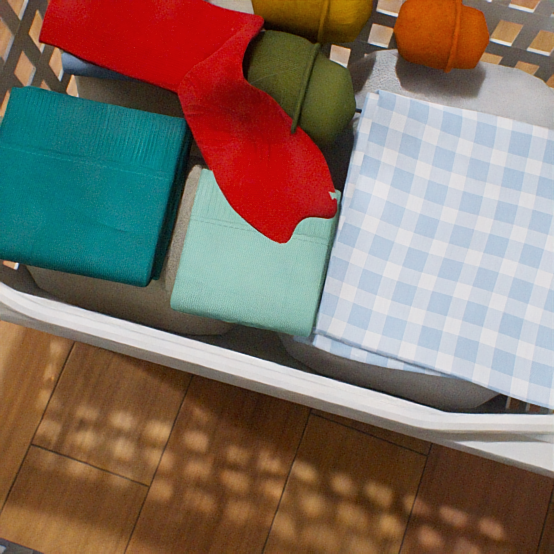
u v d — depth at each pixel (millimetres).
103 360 671
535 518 653
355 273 524
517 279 527
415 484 656
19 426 658
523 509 654
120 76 542
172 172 517
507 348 516
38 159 515
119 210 509
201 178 518
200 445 658
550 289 526
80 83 598
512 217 536
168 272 532
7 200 507
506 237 533
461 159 543
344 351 514
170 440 659
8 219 504
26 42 571
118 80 570
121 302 560
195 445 658
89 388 666
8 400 662
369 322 517
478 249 530
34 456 653
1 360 669
